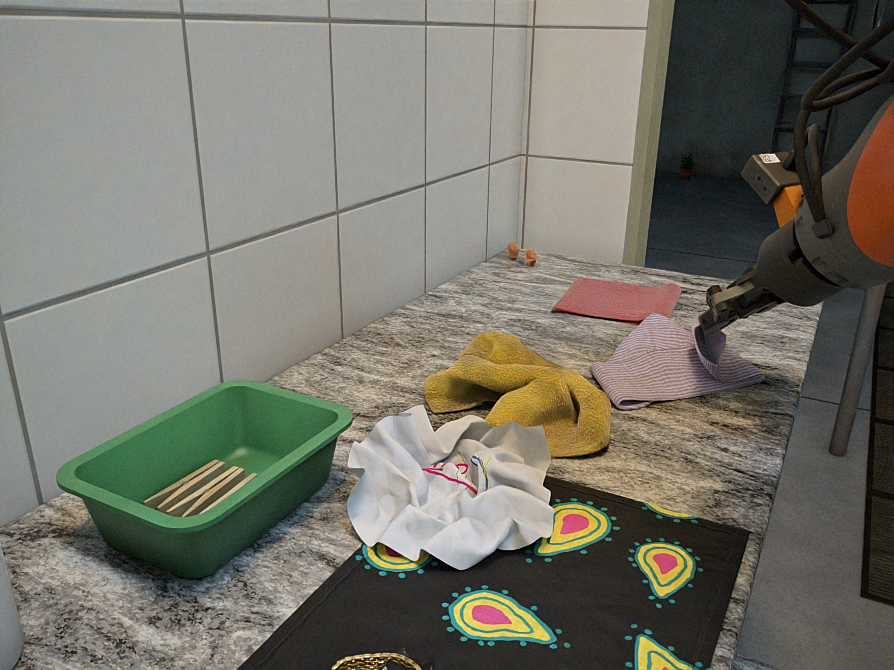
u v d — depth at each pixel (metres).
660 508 0.596
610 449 0.681
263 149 0.741
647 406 0.761
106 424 0.637
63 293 0.579
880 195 0.540
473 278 1.146
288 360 0.838
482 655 0.452
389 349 0.887
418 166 1.005
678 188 6.396
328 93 0.812
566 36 1.194
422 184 1.023
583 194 1.265
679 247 4.628
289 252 0.805
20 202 0.535
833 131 6.374
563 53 1.205
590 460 0.663
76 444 0.615
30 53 0.521
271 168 0.756
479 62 1.100
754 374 0.811
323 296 0.873
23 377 0.563
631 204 1.253
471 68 1.082
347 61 0.830
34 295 0.558
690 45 6.673
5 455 0.562
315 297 0.860
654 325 0.873
